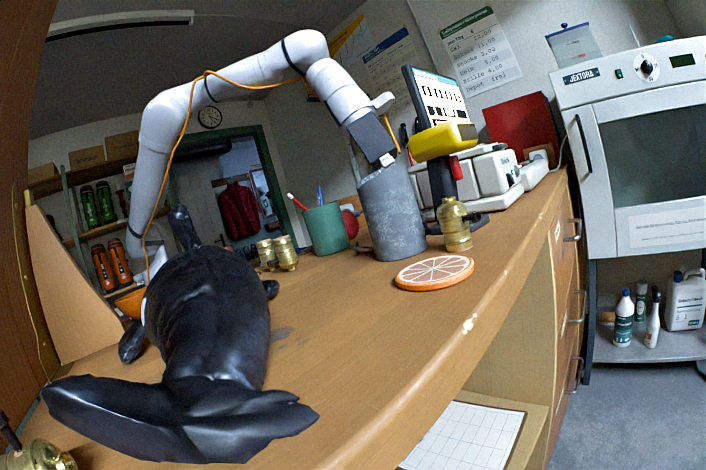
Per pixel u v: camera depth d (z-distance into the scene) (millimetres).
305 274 435
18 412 99
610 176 923
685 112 552
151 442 71
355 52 1729
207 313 149
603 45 746
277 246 474
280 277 467
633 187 851
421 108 677
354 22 1637
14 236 193
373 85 1727
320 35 417
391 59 1563
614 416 625
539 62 1001
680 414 404
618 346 785
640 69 455
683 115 565
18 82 173
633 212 613
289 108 2438
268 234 4028
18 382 121
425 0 1254
